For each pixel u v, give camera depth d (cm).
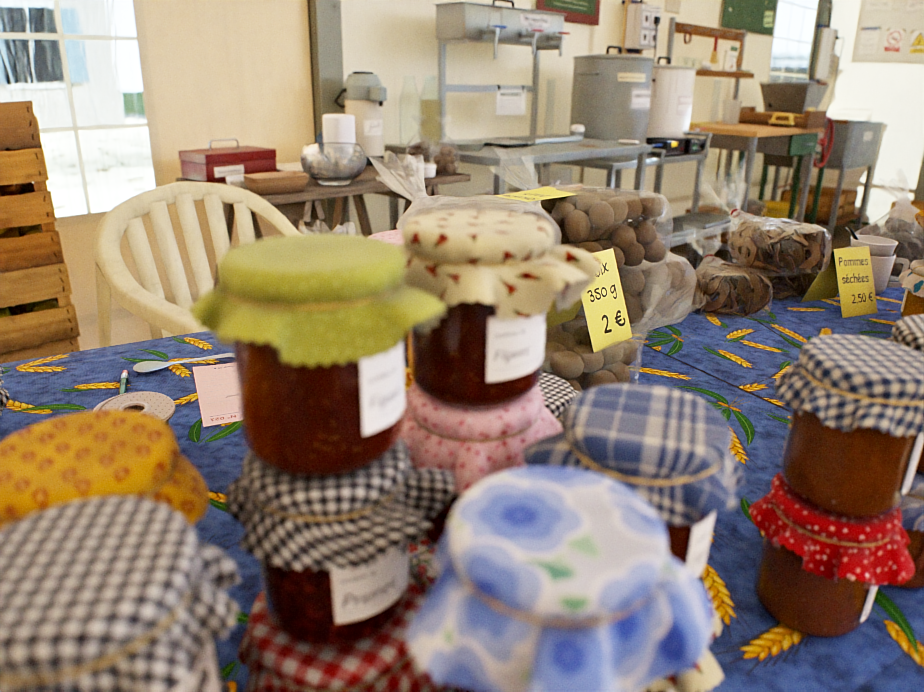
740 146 423.3
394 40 275.5
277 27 239.0
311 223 203.1
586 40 359.0
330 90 254.6
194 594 20.3
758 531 49.8
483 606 20.2
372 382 25.9
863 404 33.4
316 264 24.4
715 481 26.6
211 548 22.9
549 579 19.3
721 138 430.7
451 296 28.8
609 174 315.8
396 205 280.5
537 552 20.4
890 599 43.0
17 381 71.8
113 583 18.7
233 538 48.1
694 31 401.3
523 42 283.2
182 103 223.4
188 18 217.2
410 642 20.7
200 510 26.8
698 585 22.0
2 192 163.6
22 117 147.1
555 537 21.1
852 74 560.3
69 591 18.3
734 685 36.7
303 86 252.1
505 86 301.3
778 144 406.4
